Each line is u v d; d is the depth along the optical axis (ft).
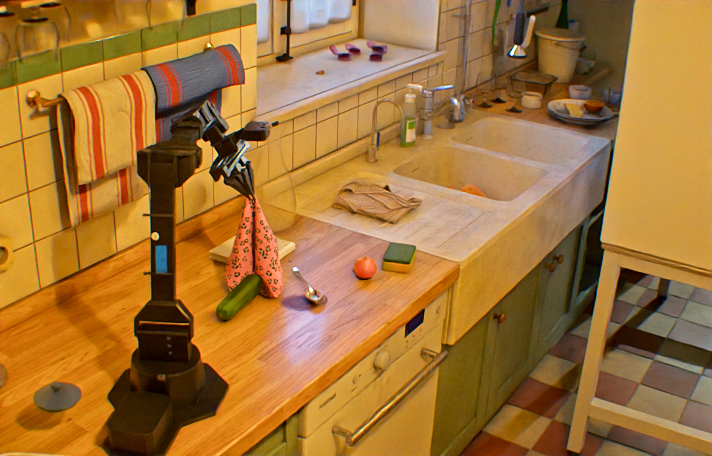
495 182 9.296
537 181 9.024
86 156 5.570
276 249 6.257
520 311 9.038
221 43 6.852
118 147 5.812
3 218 5.476
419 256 6.951
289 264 6.747
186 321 4.897
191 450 4.665
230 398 5.124
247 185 6.001
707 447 8.328
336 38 10.164
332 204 7.886
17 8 5.170
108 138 5.692
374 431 6.523
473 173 9.413
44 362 5.364
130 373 5.257
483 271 7.328
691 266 7.801
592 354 8.684
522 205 7.991
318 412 5.655
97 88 5.592
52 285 5.984
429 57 9.764
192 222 7.081
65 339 5.625
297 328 5.886
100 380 5.223
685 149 7.439
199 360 5.005
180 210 6.961
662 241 7.840
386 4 10.194
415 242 7.308
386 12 10.231
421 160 9.231
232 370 5.395
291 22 9.294
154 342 4.925
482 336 8.223
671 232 7.765
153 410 4.689
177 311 4.882
